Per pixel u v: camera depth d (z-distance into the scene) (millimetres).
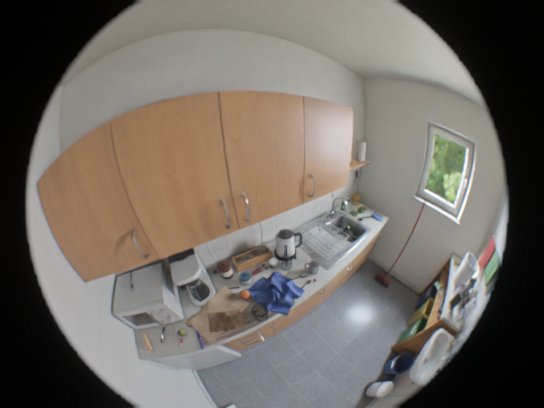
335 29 396
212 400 423
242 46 561
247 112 500
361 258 1517
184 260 788
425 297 869
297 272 1029
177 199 496
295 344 1110
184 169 470
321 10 238
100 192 304
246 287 943
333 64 908
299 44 689
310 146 727
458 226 633
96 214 309
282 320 963
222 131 489
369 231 1307
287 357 979
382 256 1754
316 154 772
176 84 519
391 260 1610
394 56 423
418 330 602
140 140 343
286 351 1045
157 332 547
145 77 397
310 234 1389
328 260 1095
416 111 809
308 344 1087
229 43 516
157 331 554
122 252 416
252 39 554
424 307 724
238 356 931
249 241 1215
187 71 510
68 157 156
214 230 632
